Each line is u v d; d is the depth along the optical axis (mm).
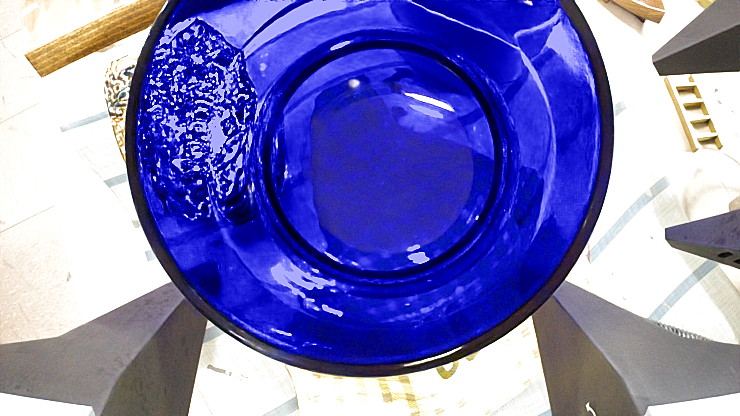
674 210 287
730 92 321
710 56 117
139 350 83
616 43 334
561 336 103
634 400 71
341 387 245
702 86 322
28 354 78
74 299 1057
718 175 298
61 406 65
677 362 79
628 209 288
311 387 249
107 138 305
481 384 244
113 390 72
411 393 234
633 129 307
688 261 276
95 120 310
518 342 255
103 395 71
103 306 268
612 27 339
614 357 82
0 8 1392
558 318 106
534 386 253
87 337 86
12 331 1026
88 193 293
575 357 95
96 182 296
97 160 299
